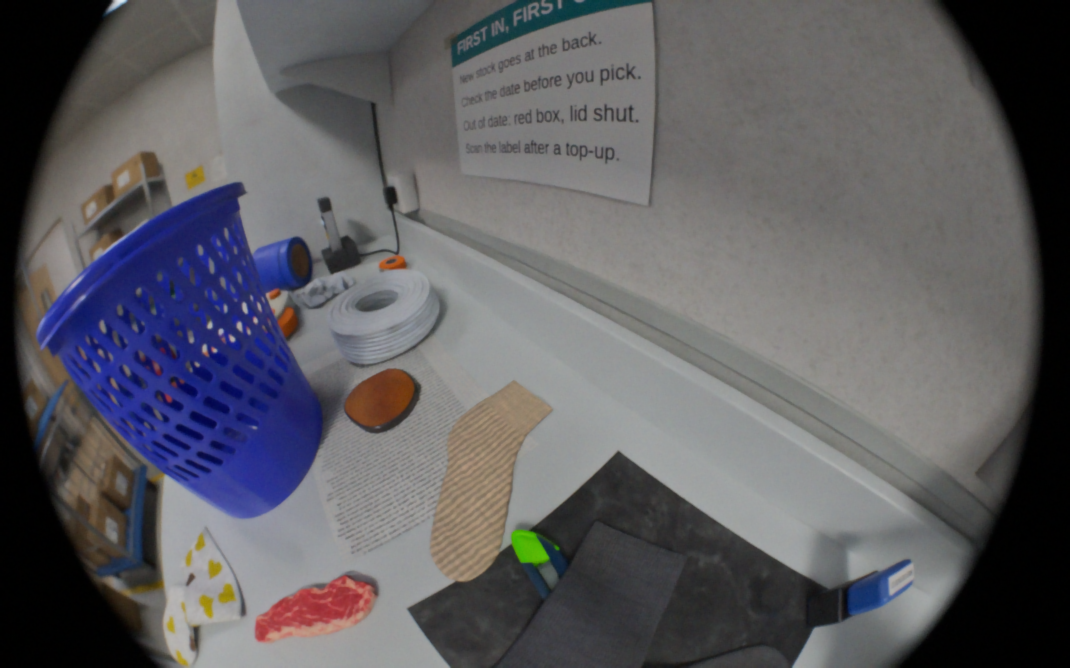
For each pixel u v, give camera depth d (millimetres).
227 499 127
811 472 130
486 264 397
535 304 341
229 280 143
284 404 198
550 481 223
